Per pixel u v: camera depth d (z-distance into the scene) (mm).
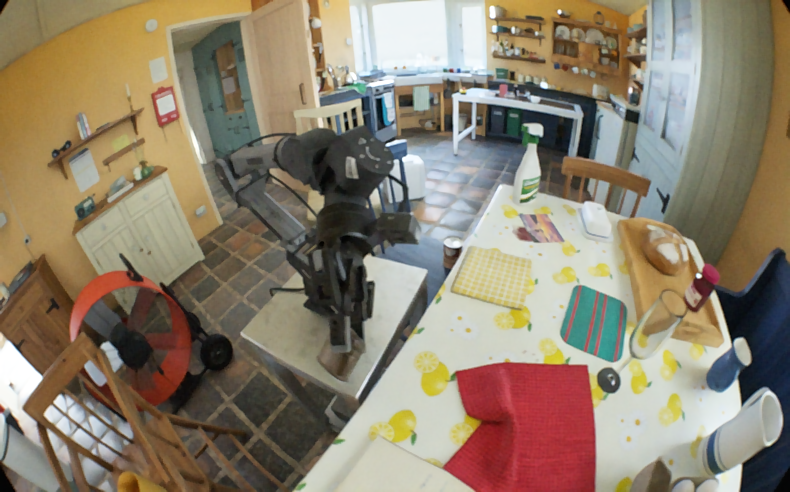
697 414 228
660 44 844
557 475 260
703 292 370
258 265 1915
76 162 1027
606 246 662
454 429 359
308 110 1517
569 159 914
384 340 516
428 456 328
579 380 381
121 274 829
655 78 962
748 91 311
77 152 1013
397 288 626
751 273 451
